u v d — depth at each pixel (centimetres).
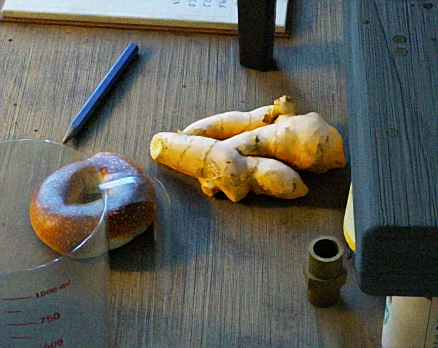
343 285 90.9
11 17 115.2
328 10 115.8
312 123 97.4
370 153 31.5
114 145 102.5
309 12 115.6
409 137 31.9
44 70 109.9
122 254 93.5
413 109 32.7
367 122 32.4
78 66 110.2
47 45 112.5
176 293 90.6
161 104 106.2
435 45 34.7
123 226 92.4
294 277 91.6
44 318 76.5
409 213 29.9
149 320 88.8
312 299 89.2
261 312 89.2
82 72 109.6
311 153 96.8
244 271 92.1
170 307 89.6
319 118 98.3
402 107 32.8
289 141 97.3
